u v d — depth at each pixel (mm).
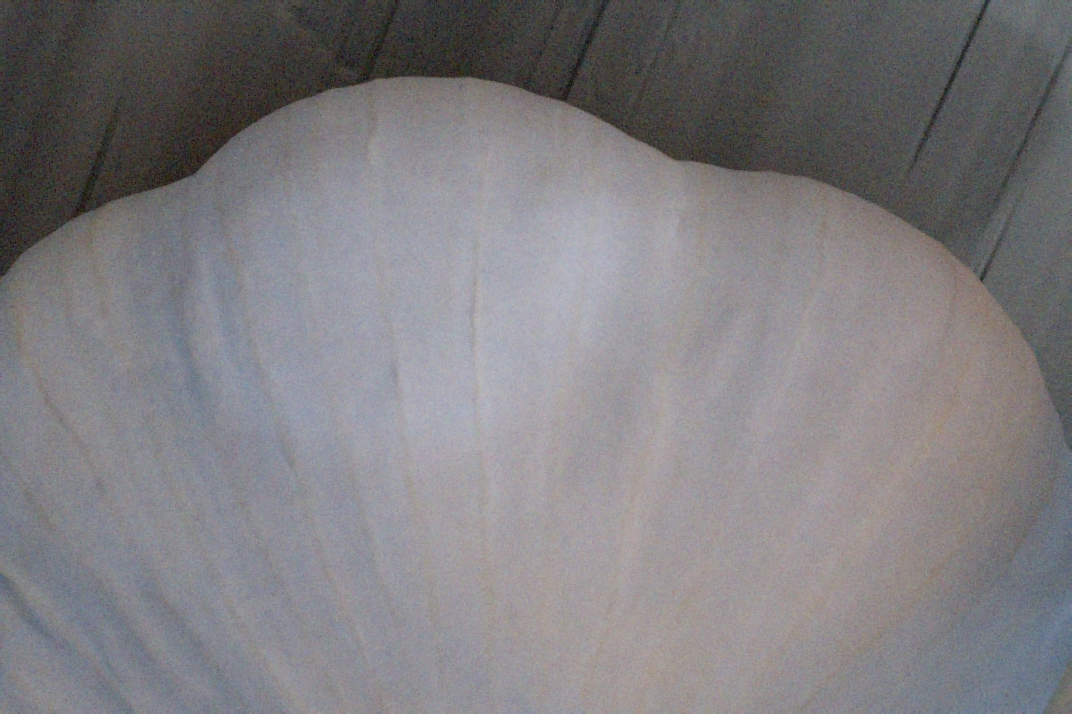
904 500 86
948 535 87
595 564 83
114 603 87
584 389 86
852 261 91
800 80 117
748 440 86
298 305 87
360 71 119
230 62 119
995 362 92
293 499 84
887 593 85
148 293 92
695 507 84
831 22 116
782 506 85
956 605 87
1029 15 115
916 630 86
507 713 82
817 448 86
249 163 93
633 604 83
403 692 82
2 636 91
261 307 87
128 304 93
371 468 84
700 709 82
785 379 87
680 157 118
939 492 87
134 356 90
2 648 91
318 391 85
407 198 89
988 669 89
